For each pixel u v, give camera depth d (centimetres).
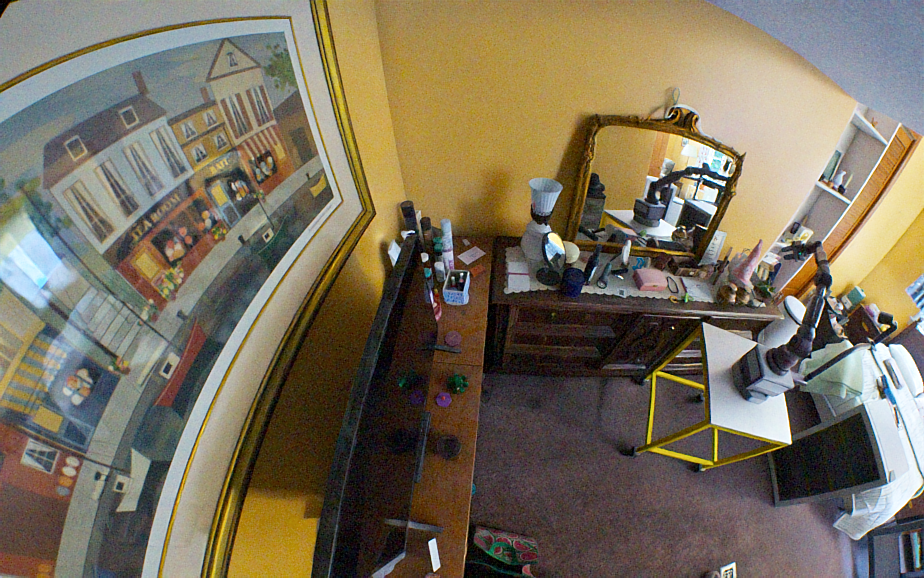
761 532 80.0
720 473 113.6
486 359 179.1
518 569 96.1
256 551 32.4
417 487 66.5
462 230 143.3
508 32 67.8
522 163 110.2
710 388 84.2
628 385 162.0
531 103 88.7
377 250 102.6
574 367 161.9
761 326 112.5
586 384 164.6
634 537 100.3
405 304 57.9
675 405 149.0
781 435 64.7
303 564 45.2
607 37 63.5
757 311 104.1
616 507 113.2
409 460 59.8
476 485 127.1
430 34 69.5
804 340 56.3
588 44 67.1
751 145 77.6
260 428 40.0
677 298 111.0
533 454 137.6
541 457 136.2
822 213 96.2
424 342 76.4
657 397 154.3
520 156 107.6
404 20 64.8
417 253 65.5
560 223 133.4
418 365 70.0
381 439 43.3
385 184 102.6
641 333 128.8
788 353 62.1
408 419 60.3
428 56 76.3
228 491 29.3
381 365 44.7
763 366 70.0
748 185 93.0
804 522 70.8
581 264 126.0
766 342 150.4
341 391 78.7
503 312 122.9
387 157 100.4
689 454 126.1
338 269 69.6
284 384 48.3
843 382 84.0
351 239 76.9
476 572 95.8
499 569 82.7
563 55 72.1
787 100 54.7
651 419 127.1
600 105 84.8
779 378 65.6
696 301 109.8
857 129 51.0
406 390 59.2
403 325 56.9
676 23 51.9
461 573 50.4
